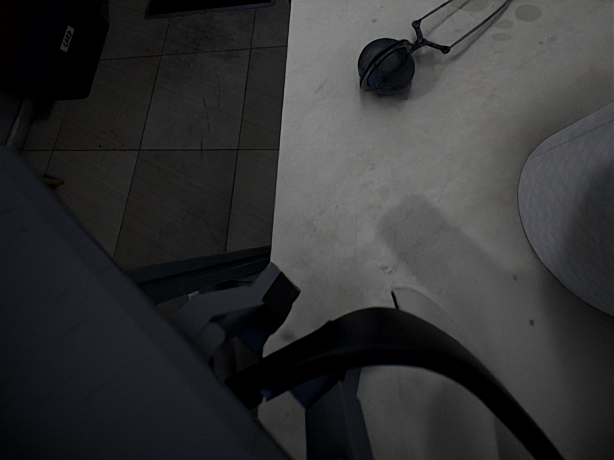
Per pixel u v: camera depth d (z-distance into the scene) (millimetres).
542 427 183
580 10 263
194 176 1266
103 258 74
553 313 200
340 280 231
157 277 351
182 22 1569
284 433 207
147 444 54
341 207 248
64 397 53
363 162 257
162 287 353
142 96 1461
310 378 88
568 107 240
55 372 54
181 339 70
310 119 280
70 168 1404
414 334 94
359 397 205
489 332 203
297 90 292
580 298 199
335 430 86
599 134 148
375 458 193
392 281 224
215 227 1177
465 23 281
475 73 263
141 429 55
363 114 271
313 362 88
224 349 1030
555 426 182
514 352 197
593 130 156
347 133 268
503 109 249
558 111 240
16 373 52
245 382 90
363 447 82
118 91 1501
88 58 1533
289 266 241
